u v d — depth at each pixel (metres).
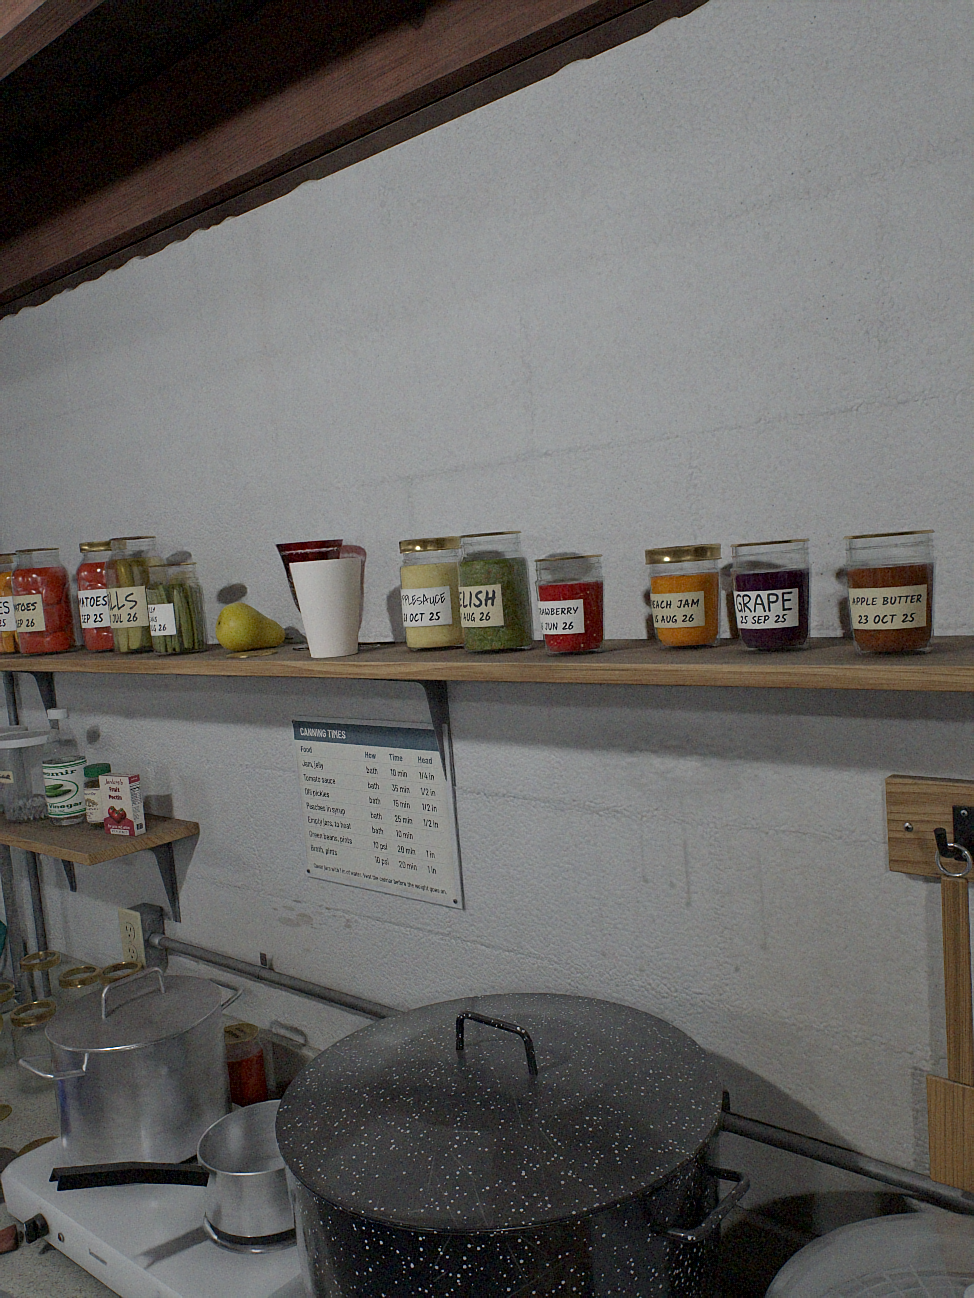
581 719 1.213
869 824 1.006
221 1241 1.191
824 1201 1.089
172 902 1.825
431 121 1.267
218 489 1.603
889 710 0.980
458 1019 0.985
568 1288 0.783
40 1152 1.421
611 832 1.206
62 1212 1.283
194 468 1.635
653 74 1.052
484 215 1.210
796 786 1.050
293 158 1.400
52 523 1.942
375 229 1.323
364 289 1.349
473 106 1.224
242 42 1.402
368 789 1.456
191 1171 1.170
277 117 1.377
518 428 1.218
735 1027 1.131
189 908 1.806
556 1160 0.826
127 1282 1.183
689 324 1.061
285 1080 1.649
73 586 1.922
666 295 1.073
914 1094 1.012
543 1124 0.862
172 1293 1.125
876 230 0.933
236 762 1.663
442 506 1.309
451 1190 0.805
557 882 1.268
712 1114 0.890
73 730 1.990
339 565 1.211
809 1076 1.082
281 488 1.507
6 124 1.656
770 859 1.080
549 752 1.249
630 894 1.200
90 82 1.542
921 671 0.759
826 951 1.052
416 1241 0.783
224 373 1.558
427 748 1.371
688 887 1.148
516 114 1.164
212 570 1.638
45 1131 1.611
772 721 1.058
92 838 1.698
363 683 1.445
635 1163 0.825
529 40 1.129
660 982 1.188
